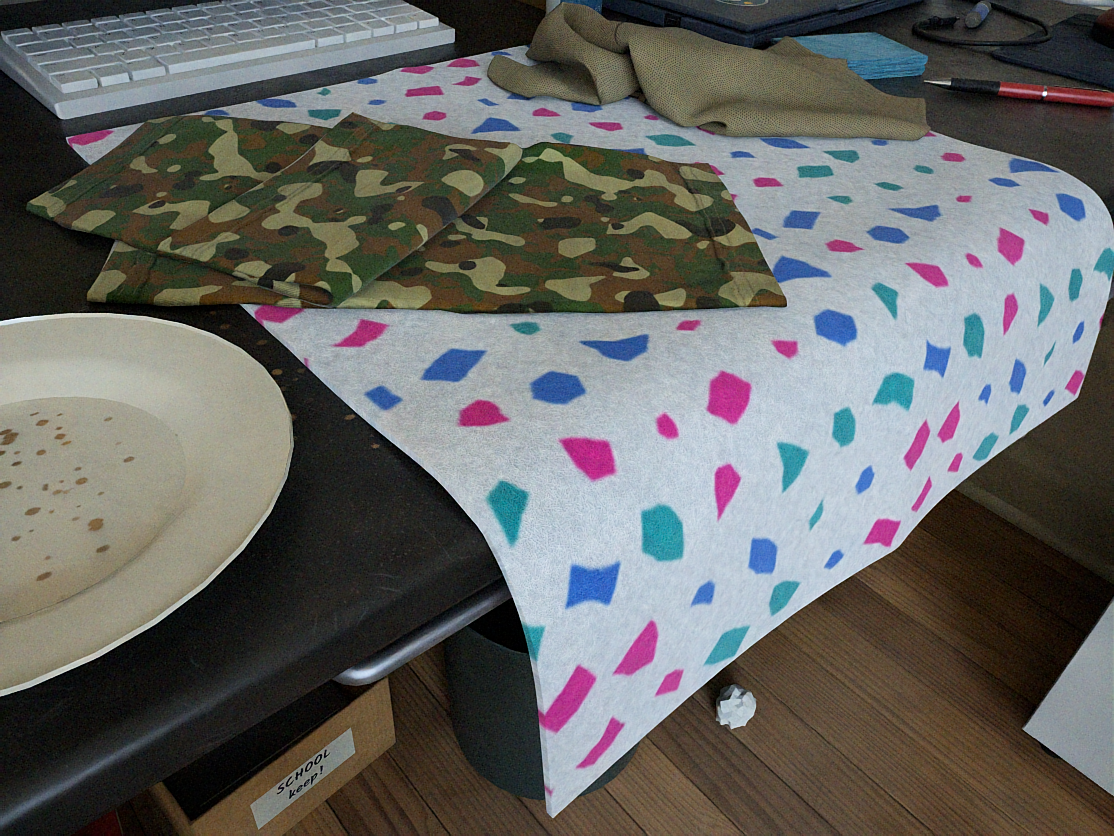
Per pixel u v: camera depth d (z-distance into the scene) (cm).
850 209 45.9
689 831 95.0
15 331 31.4
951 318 40.8
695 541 31.9
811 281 39.0
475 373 32.6
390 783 97.6
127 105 53.4
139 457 28.2
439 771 99.0
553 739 29.6
